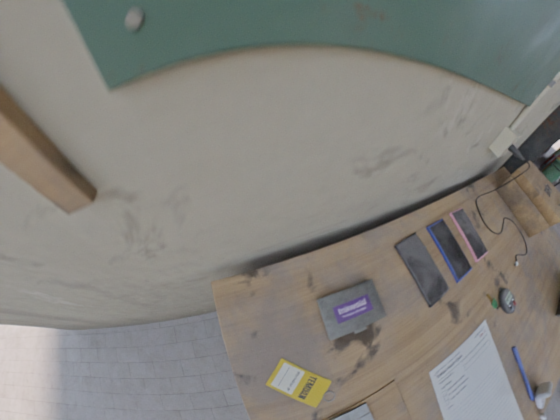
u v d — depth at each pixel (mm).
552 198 262
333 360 241
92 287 258
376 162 223
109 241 174
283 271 329
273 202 226
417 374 205
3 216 71
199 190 168
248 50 84
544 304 202
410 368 214
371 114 152
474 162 375
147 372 692
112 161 105
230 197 192
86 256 177
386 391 197
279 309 292
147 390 628
